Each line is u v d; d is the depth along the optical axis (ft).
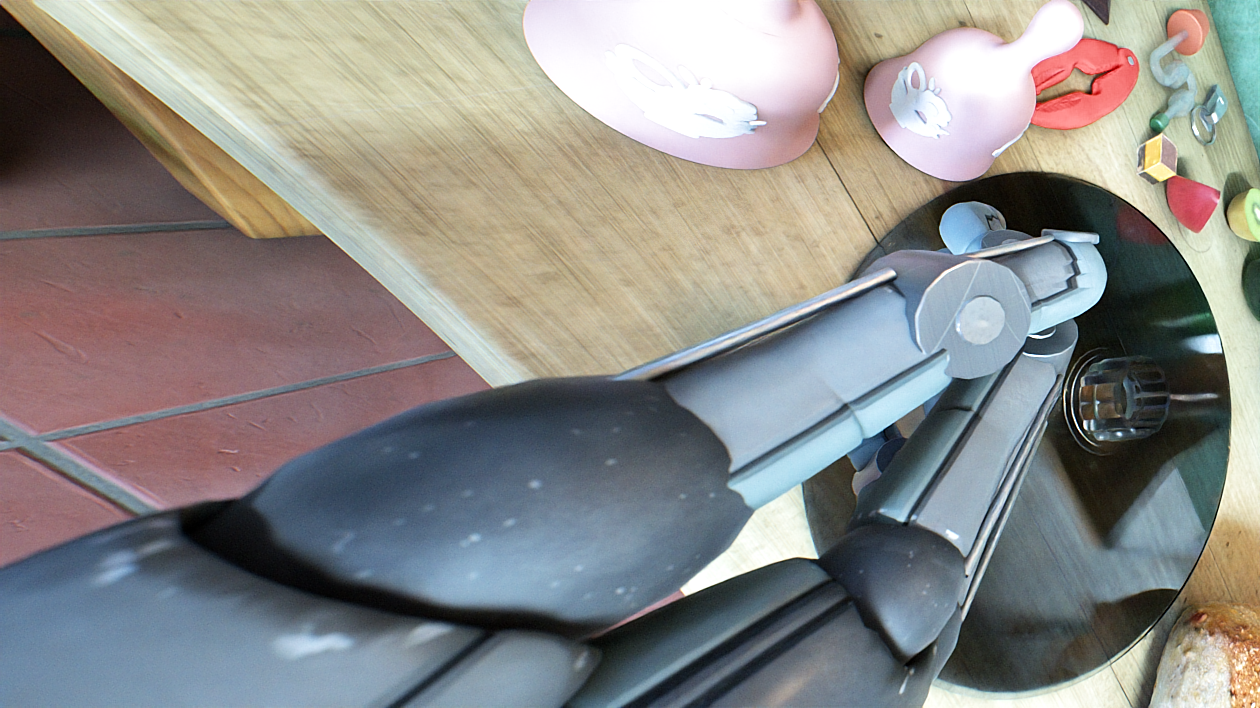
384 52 0.449
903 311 0.227
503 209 0.470
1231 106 1.787
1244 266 1.654
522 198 0.479
